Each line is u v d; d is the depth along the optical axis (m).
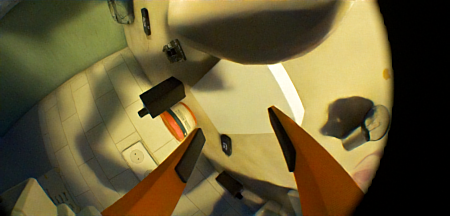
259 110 0.082
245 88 0.086
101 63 0.493
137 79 0.489
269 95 0.069
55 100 0.369
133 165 0.337
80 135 0.344
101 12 0.323
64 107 0.370
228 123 0.129
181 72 0.220
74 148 0.315
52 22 0.211
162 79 0.337
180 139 0.250
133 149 0.362
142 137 0.394
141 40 0.322
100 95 0.430
